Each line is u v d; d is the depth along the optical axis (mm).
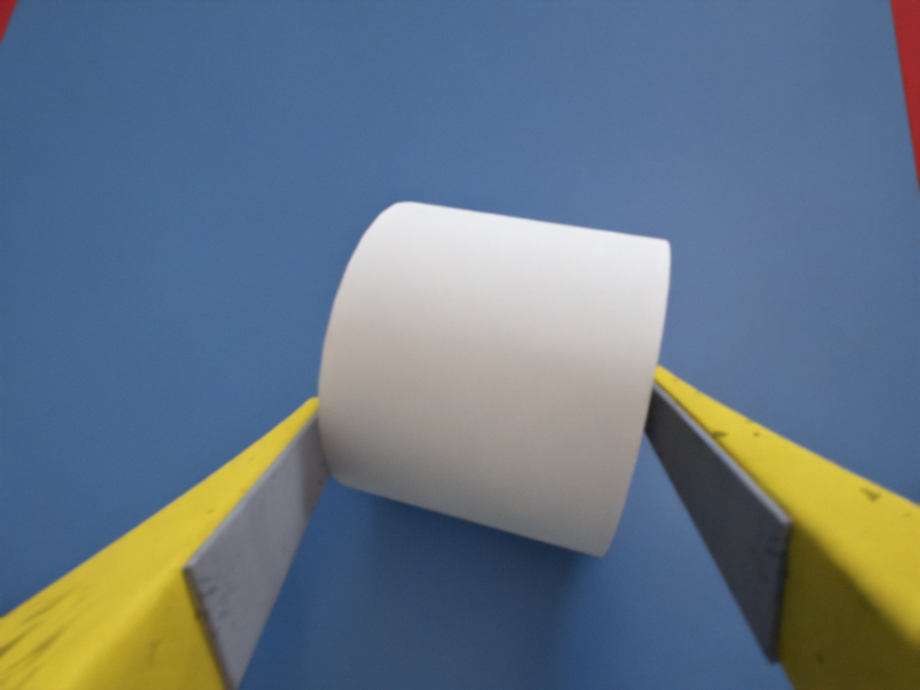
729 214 165
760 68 177
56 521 172
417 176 187
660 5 191
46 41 236
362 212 186
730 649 134
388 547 153
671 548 142
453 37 201
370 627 148
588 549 104
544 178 179
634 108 181
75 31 235
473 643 143
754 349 153
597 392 87
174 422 175
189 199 199
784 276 157
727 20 184
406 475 103
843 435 143
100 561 63
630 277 94
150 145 210
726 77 178
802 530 57
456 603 146
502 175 181
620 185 174
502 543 149
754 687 131
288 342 177
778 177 166
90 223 204
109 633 52
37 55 235
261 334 179
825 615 53
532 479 93
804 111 171
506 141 185
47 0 244
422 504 112
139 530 69
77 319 192
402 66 201
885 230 156
